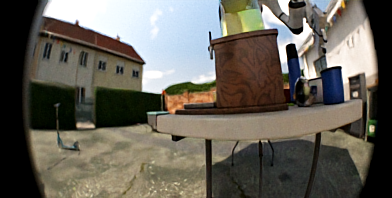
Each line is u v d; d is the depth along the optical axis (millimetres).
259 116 195
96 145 1722
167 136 3306
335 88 126
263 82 247
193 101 6844
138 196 802
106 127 3781
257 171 1188
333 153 660
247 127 203
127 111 5061
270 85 239
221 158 1750
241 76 274
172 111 7563
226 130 222
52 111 1299
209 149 392
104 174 933
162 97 7711
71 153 923
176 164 1593
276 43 232
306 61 3192
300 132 150
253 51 261
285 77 4900
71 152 950
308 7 275
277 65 231
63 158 645
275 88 233
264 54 247
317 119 132
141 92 6049
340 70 110
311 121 139
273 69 236
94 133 2557
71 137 1530
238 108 274
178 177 1248
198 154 1982
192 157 1858
